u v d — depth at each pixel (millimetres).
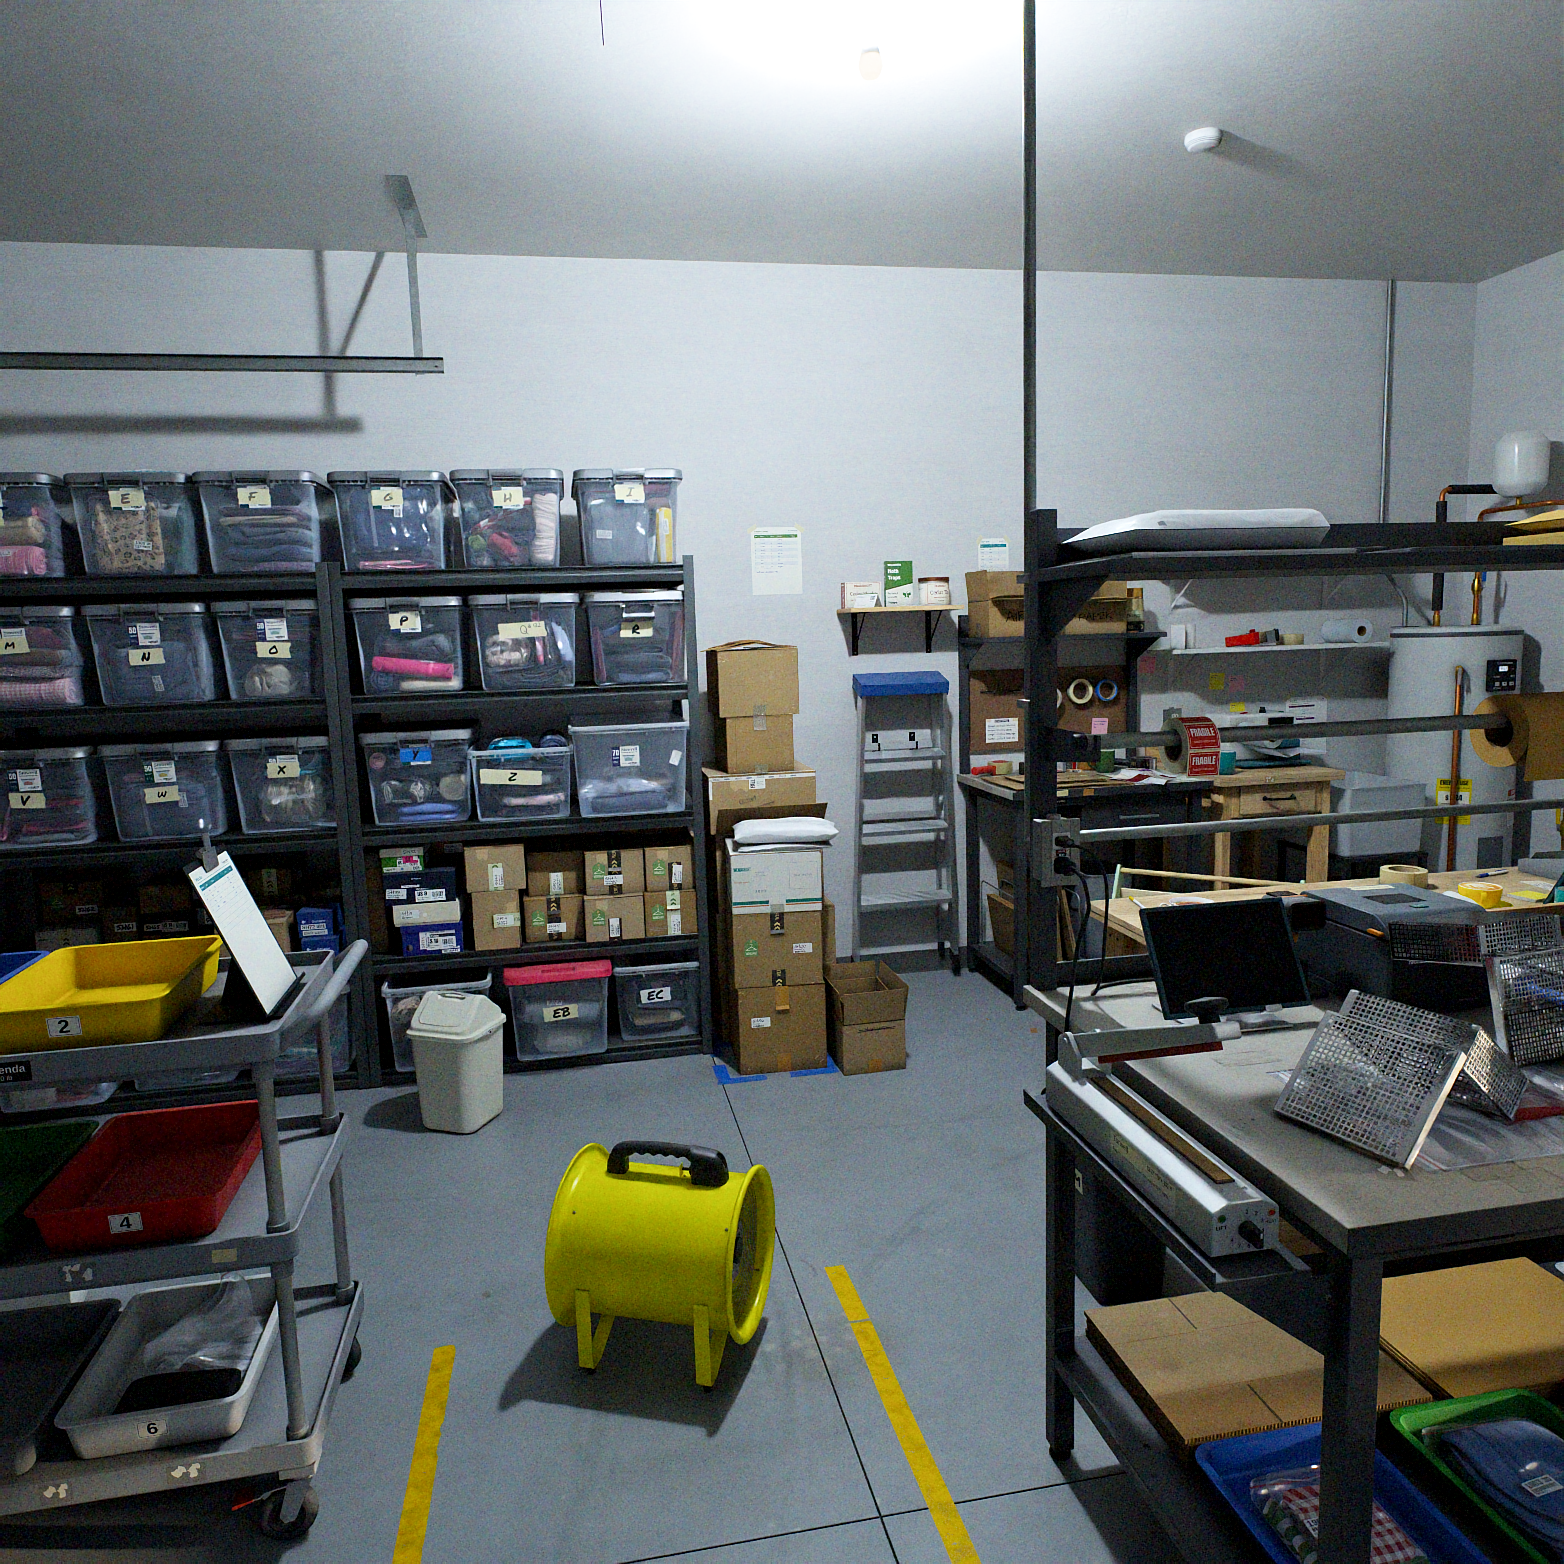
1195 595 5058
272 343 4227
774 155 3512
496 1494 2026
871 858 4924
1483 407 5135
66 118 3120
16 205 3708
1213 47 2936
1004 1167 3188
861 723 4666
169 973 2183
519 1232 2922
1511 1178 1268
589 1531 1935
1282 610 5148
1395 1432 1807
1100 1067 1626
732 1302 2336
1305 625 5180
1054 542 1872
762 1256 2506
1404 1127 1312
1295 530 1703
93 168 3446
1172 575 1774
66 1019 1808
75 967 2150
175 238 4050
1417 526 2026
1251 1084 1547
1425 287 5084
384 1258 2819
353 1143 3478
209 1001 2064
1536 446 4604
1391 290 5026
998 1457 2077
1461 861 4866
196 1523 1981
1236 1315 2042
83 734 4271
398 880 3842
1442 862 4898
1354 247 4573
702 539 4617
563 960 4031
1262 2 2729
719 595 4658
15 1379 2124
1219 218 4191
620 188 3730
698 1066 4009
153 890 3972
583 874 4054
